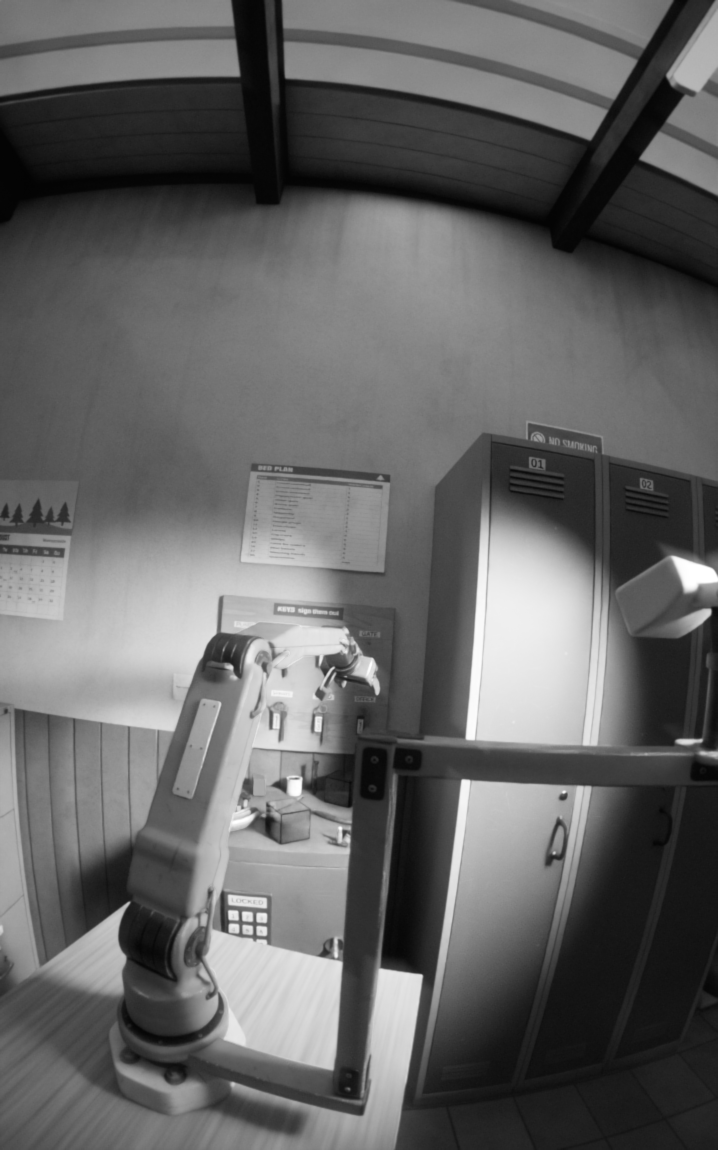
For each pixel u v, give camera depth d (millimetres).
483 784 941
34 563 1279
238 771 517
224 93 1083
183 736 516
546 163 1286
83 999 479
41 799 1249
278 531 1365
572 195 1327
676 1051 980
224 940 693
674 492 1025
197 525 1347
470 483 1052
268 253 1409
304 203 1433
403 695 1387
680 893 984
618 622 990
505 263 1501
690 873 990
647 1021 962
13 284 1304
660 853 981
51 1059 364
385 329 1437
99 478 1319
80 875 1249
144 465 1337
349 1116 368
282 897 925
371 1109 380
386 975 643
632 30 740
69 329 1324
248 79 896
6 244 1303
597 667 981
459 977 915
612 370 1522
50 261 1323
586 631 980
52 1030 408
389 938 1345
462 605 1054
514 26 811
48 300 1318
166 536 1336
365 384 1420
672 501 1023
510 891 937
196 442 1357
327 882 937
